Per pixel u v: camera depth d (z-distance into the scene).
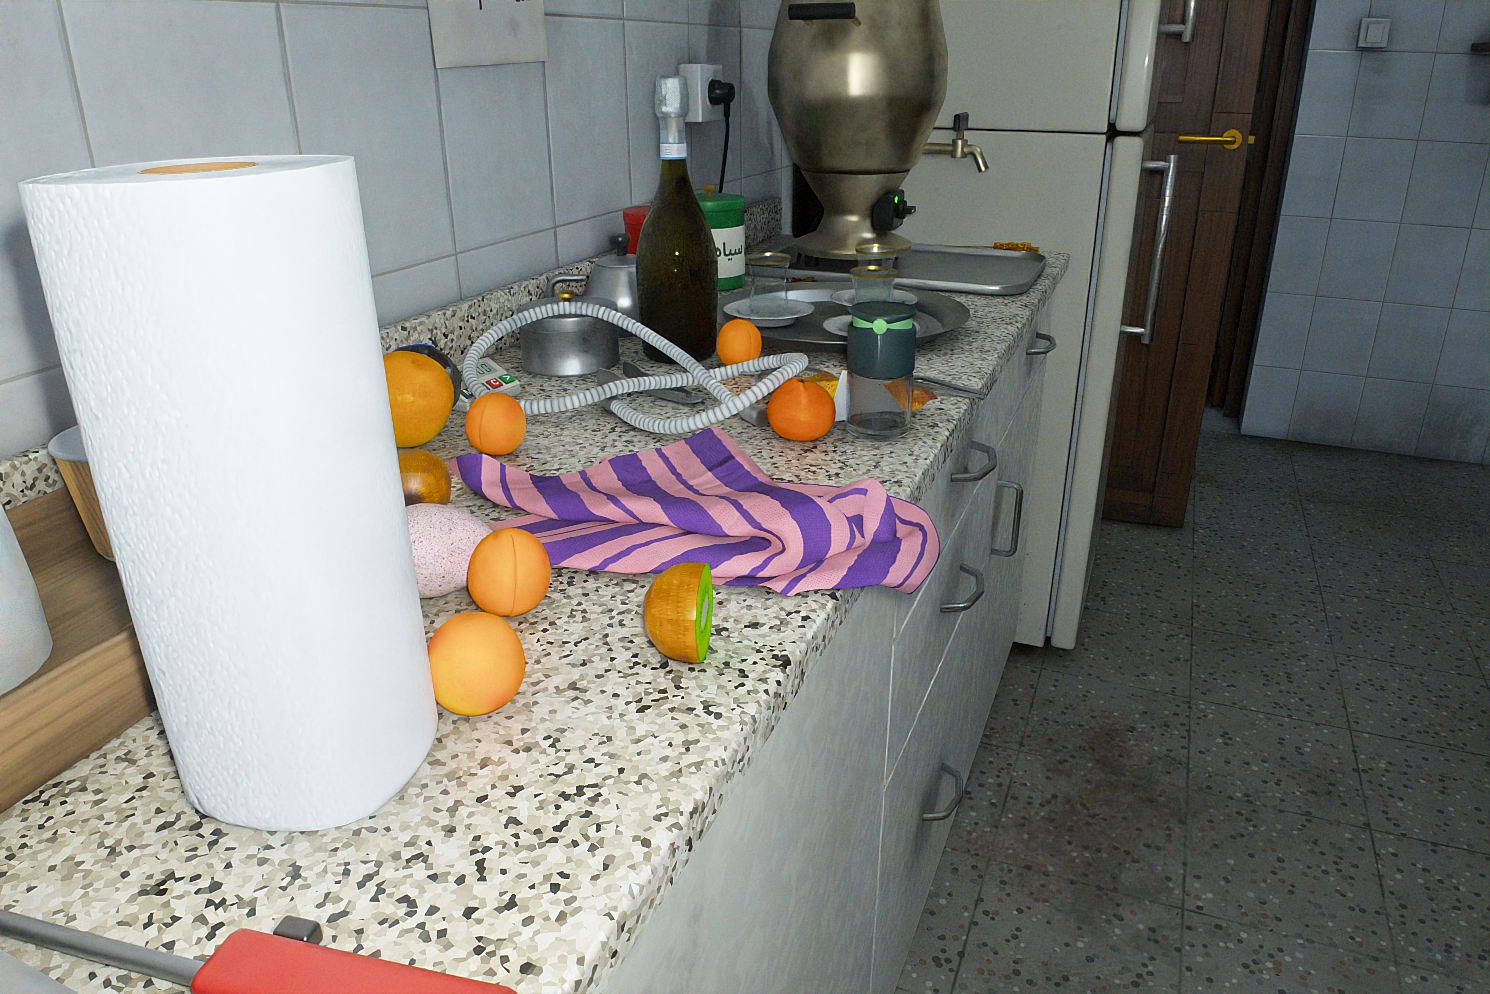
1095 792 1.756
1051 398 1.927
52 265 0.345
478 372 0.998
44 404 0.698
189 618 0.394
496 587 0.583
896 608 0.908
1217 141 2.301
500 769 0.479
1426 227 2.998
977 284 1.432
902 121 1.456
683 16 1.487
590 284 1.211
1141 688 2.048
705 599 0.561
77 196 0.330
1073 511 1.993
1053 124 1.747
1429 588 2.418
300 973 0.346
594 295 1.202
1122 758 1.842
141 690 0.510
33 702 0.453
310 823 0.436
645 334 1.036
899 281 1.475
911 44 1.408
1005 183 1.815
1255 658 2.144
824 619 0.614
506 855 0.426
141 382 0.355
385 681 0.441
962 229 1.876
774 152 1.896
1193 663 2.130
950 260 1.669
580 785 0.468
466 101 1.071
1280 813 1.695
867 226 1.576
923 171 1.864
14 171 0.652
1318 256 3.147
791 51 1.443
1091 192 1.764
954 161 1.836
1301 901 1.511
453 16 1.028
